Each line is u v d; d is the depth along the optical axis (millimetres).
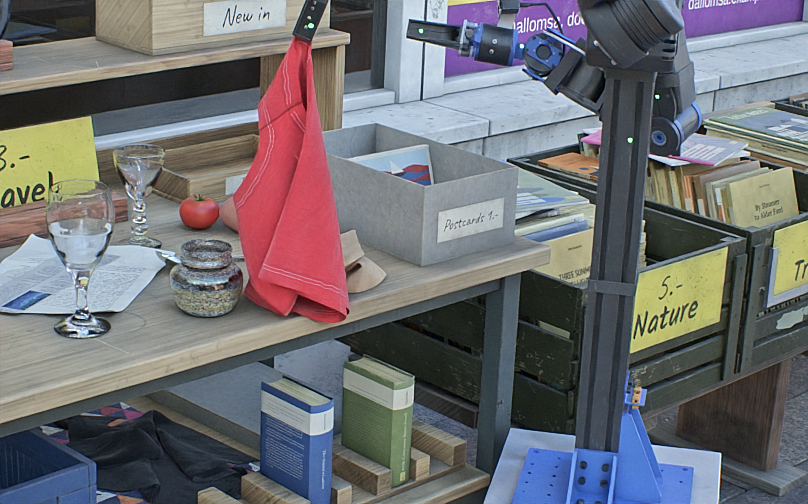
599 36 1851
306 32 1955
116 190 2536
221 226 2384
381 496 2348
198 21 2401
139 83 3885
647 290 2596
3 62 2226
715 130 3479
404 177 2413
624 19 1845
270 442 2295
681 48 2203
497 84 4023
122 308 2039
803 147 3330
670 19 1839
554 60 2301
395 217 2269
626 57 1868
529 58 2306
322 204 1995
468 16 3944
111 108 3634
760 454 3348
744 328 2831
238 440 2519
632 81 2036
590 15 1853
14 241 2257
